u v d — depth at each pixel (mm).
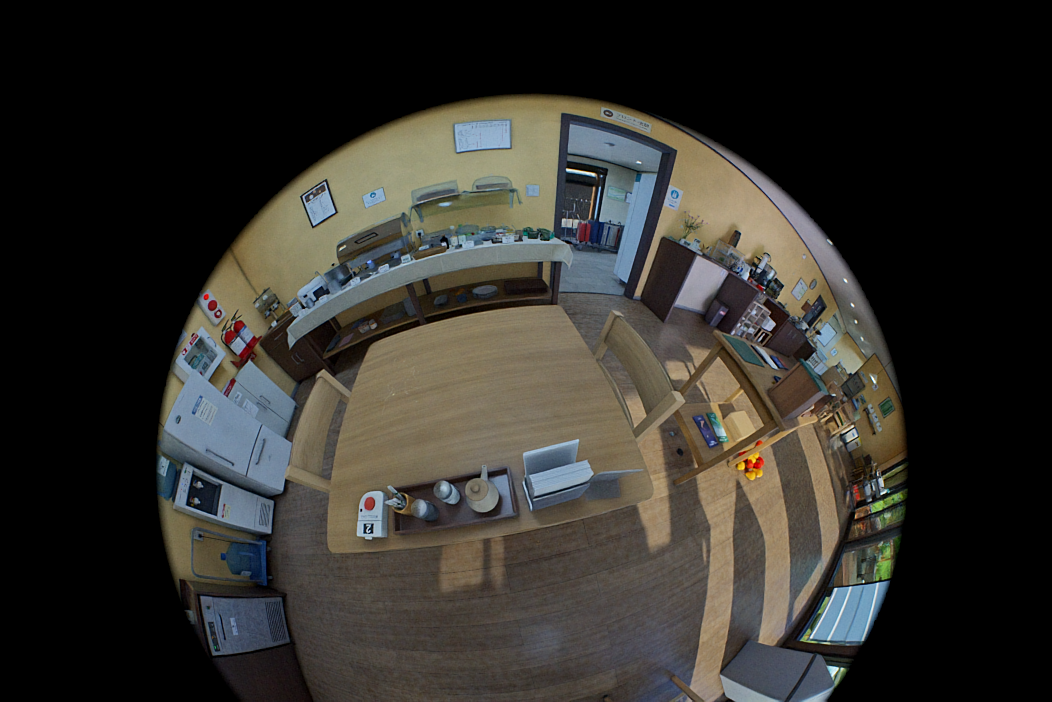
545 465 329
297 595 780
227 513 475
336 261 869
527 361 533
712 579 928
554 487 289
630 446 441
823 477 1204
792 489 1145
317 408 448
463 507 381
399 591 908
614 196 2040
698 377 807
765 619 742
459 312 1849
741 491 1144
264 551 754
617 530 1064
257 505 800
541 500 315
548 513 386
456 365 529
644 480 412
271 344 905
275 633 484
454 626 859
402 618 849
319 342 1313
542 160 532
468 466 418
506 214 1059
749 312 1619
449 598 916
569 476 279
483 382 502
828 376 2407
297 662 528
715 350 642
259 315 652
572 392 494
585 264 2673
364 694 584
